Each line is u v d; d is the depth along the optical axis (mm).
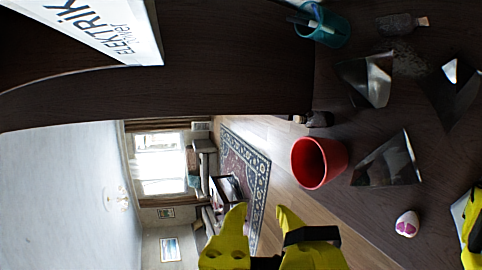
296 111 471
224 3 321
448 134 120
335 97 346
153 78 320
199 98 368
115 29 53
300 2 358
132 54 108
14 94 160
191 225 5463
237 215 111
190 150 4715
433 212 132
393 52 196
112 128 3744
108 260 2086
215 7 318
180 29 309
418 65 156
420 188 166
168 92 340
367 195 272
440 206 121
